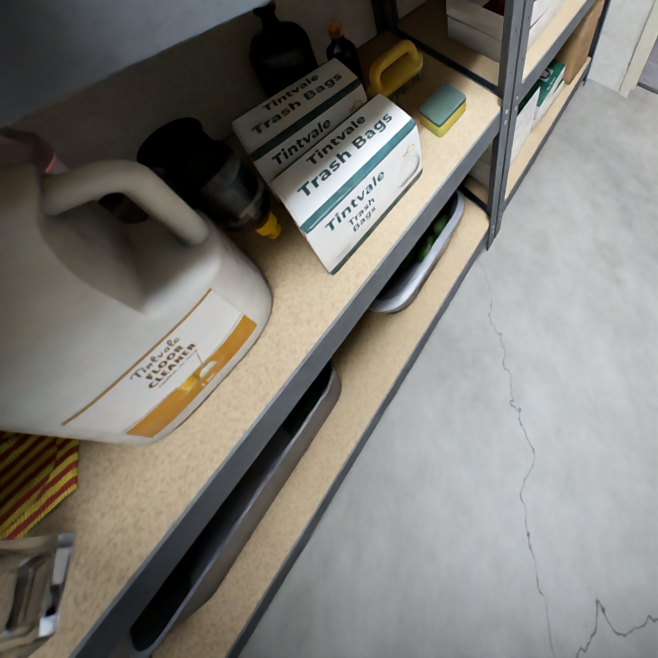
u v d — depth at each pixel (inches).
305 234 13.58
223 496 12.52
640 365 30.78
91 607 9.90
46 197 8.34
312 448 24.00
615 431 27.74
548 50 29.41
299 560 23.58
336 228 15.02
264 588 19.86
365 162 15.85
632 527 24.18
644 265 37.02
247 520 19.64
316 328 14.83
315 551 23.84
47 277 7.77
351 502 25.42
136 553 10.58
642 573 22.77
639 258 37.57
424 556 23.54
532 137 44.15
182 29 6.16
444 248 33.00
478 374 30.67
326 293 15.84
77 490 11.58
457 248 33.96
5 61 4.58
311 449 23.96
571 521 24.45
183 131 17.80
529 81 27.80
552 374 30.51
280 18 23.99
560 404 29.03
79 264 8.38
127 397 10.29
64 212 9.02
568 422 28.21
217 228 13.17
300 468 23.31
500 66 23.77
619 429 27.81
